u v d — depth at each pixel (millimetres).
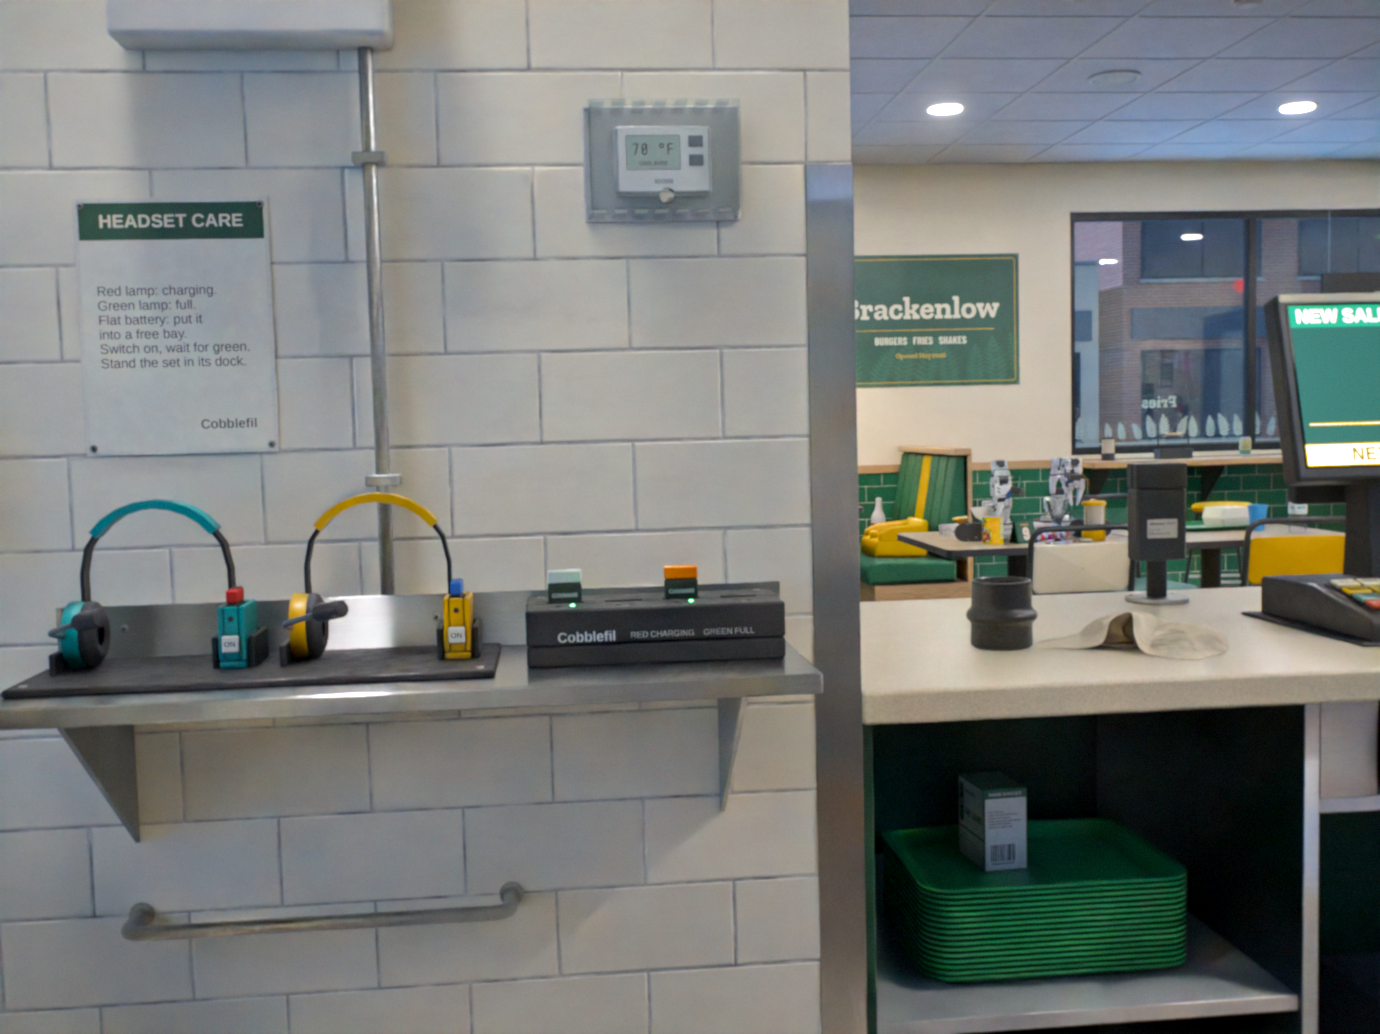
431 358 1486
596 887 1545
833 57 1505
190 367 1460
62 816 1483
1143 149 8021
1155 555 2206
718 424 1521
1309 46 5821
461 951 1535
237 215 1454
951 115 6979
